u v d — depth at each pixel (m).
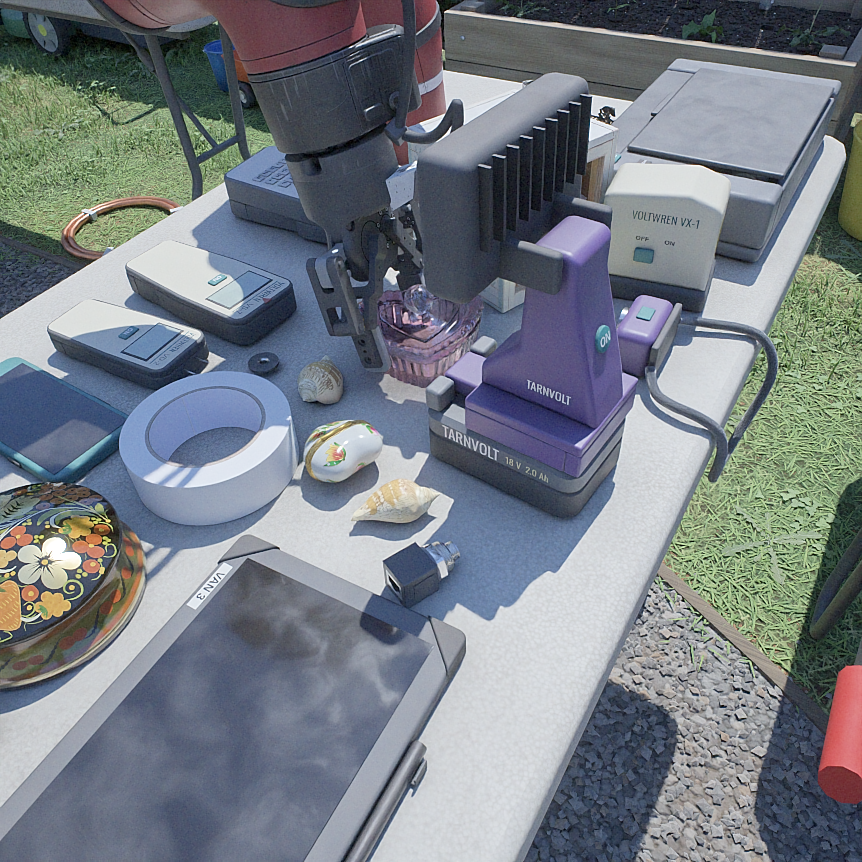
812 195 0.801
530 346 0.445
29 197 2.526
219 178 2.569
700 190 0.604
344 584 0.457
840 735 0.591
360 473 0.539
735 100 0.808
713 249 0.619
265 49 0.464
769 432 1.598
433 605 0.459
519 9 2.440
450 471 0.537
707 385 0.592
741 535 1.409
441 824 0.369
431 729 0.404
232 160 2.667
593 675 0.424
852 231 2.119
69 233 2.290
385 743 0.387
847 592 1.075
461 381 0.512
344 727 0.393
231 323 0.630
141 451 0.509
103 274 0.745
